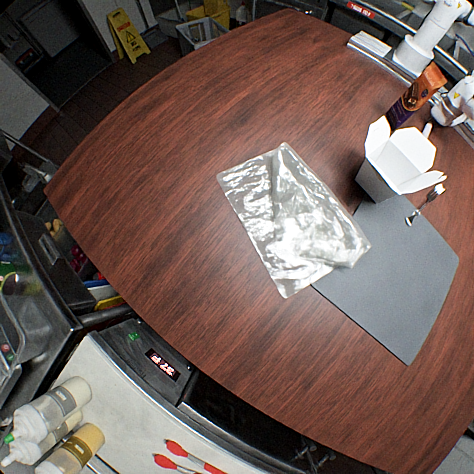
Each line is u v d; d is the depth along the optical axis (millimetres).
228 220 368
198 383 451
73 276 508
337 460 411
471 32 463
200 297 346
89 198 380
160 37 1705
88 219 372
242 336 334
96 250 360
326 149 394
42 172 1086
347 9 671
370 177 328
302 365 323
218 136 400
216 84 430
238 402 479
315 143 397
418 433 276
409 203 370
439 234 357
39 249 446
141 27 1497
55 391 227
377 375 313
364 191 378
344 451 281
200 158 390
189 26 1509
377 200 351
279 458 327
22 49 1467
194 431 297
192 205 373
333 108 417
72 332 332
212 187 379
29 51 1466
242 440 334
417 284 339
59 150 1435
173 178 384
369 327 328
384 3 657
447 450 252
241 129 402
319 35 487
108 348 342
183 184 381
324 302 342
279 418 303
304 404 308
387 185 299
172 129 405
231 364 325
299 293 346
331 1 694
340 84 435
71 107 1535
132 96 431
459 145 412
